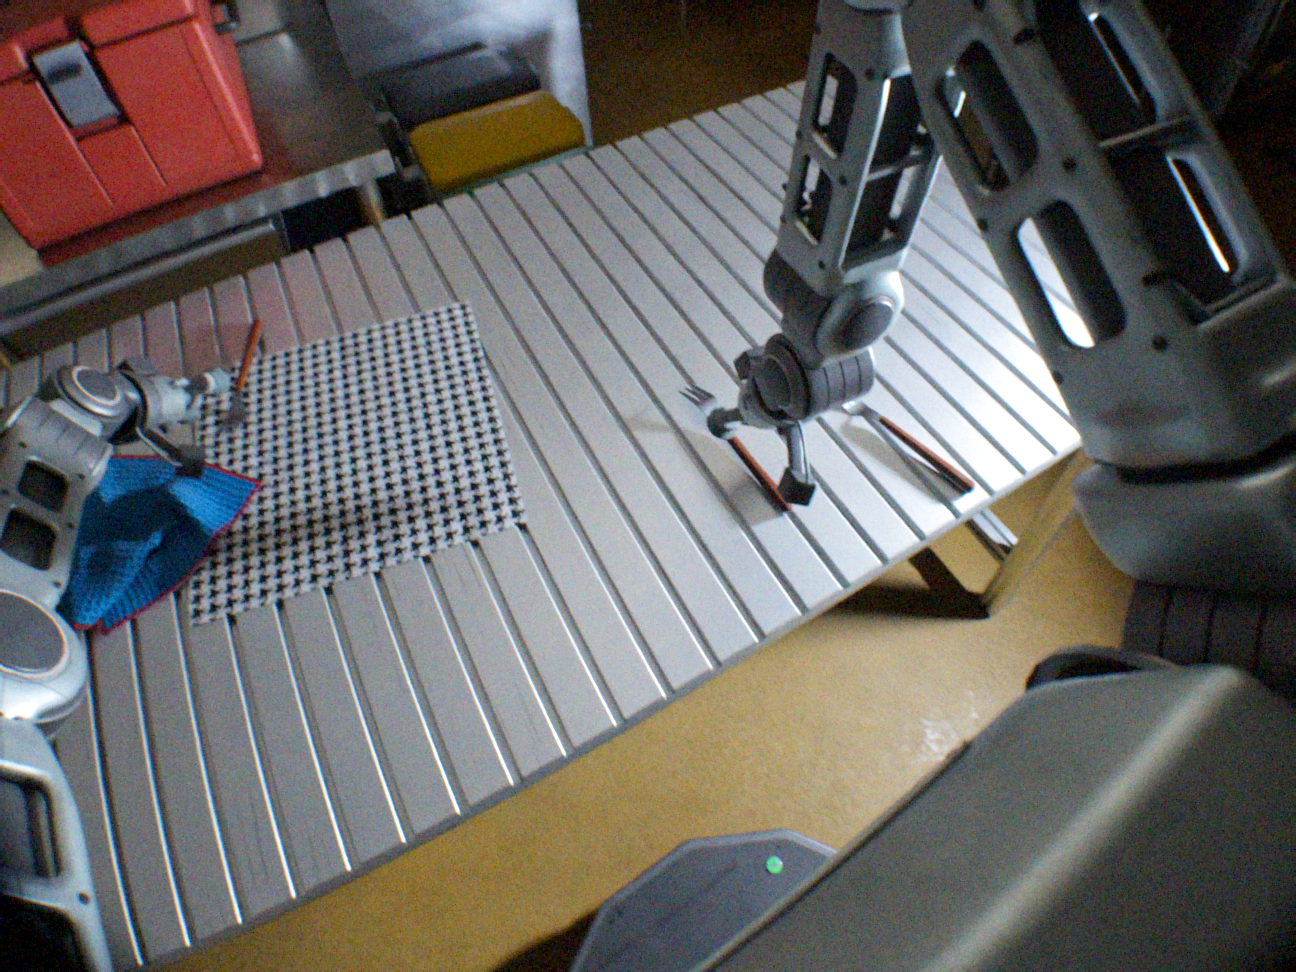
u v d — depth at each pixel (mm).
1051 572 1573
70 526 452
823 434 832
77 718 625
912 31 312
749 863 1023
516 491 789
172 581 717
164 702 640
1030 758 205
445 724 636
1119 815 176
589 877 1220
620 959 944
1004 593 1419
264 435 839
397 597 713
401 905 1184
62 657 347
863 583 743
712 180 1143
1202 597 277
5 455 458
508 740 627
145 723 632
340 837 575
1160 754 186
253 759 611
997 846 183
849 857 202
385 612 705
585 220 1084
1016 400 859
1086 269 285
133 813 575
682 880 1010
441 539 753
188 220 984
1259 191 2454
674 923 973
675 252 1038
